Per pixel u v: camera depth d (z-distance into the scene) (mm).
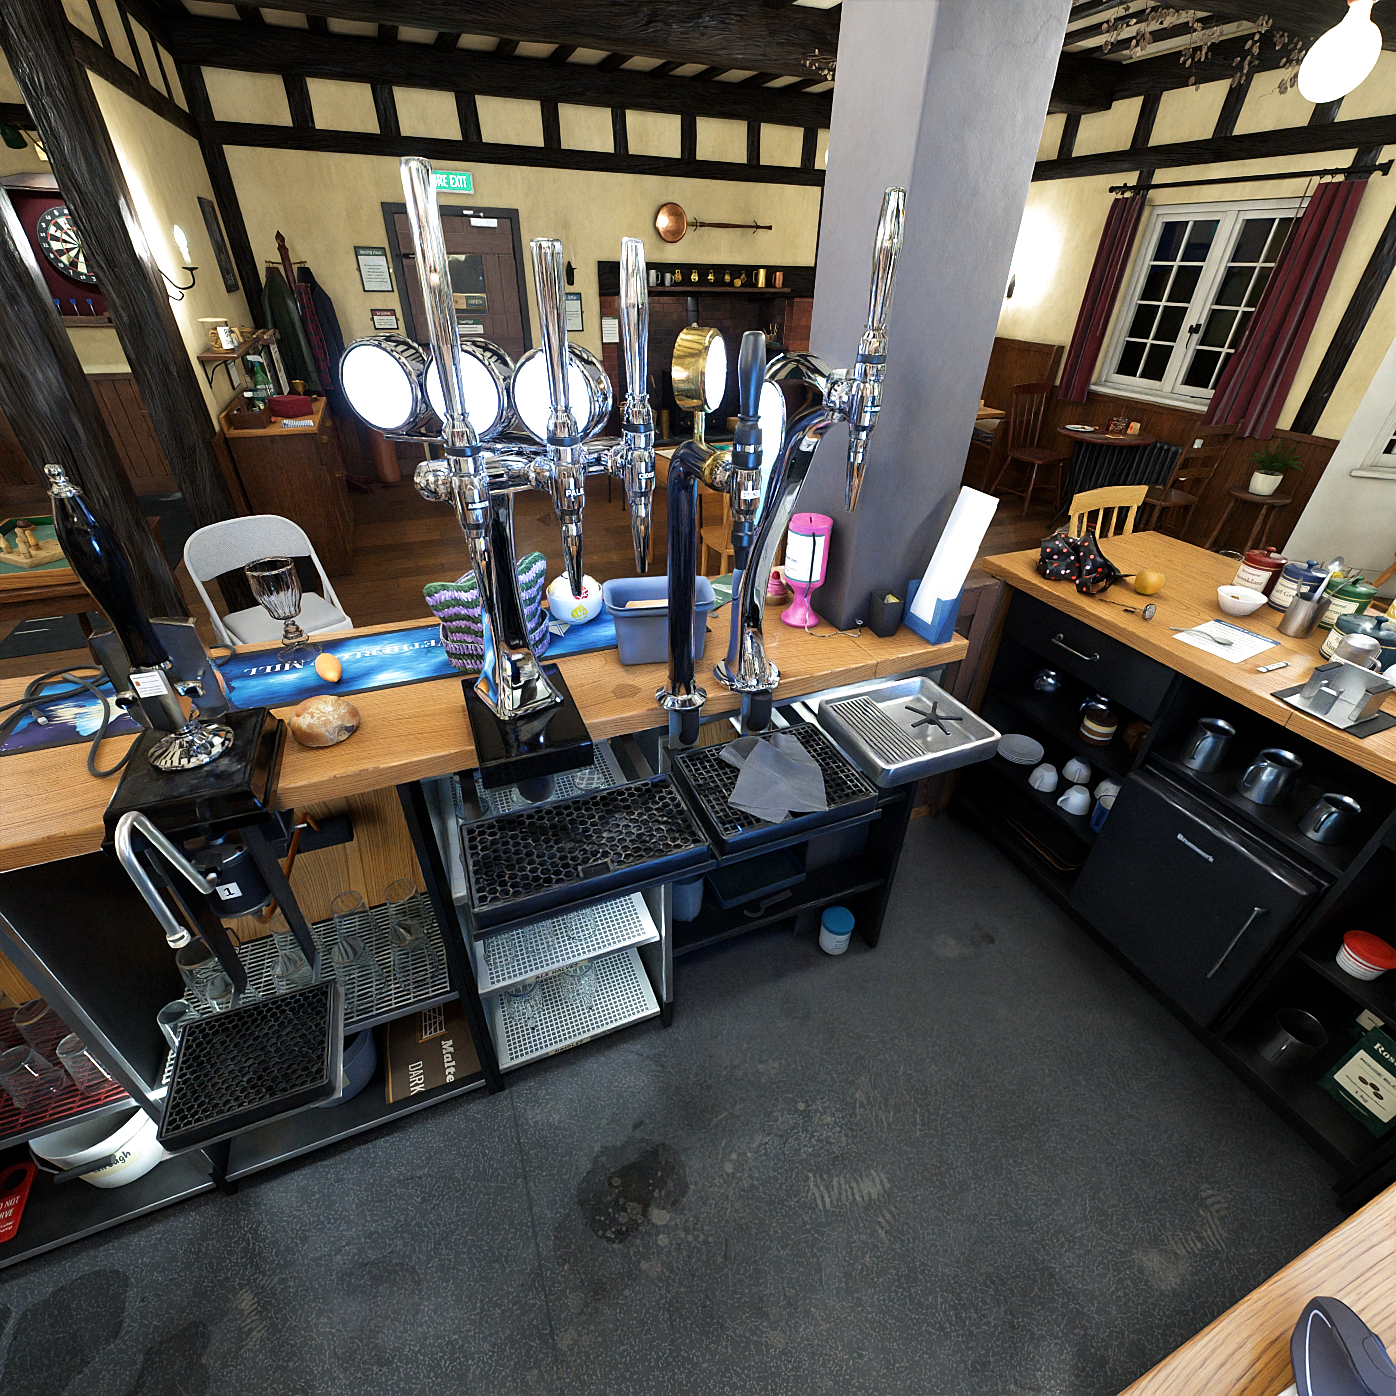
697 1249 1405
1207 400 4725
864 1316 1322
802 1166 1539
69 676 1218
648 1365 1256
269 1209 1447
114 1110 1214
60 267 4681
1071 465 5055
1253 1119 1647
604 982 1808
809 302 6869
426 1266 1371
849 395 808
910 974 1962
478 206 5443
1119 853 1803
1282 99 3979
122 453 5372
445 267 580
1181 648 1585
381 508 5405
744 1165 1538
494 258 5663
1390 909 1612
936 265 1124
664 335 7206
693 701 1192
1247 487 4379
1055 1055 1770
